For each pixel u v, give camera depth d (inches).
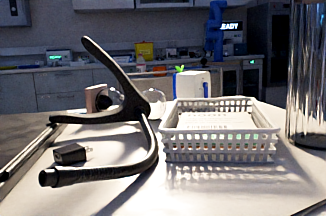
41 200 13.14
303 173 14.49
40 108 126.37
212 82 79.73
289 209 11.48
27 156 16.28
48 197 13.38
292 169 15.00
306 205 11.69
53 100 126.77
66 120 22.39
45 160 17.96
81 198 13.14
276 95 148.77
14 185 14.56
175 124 22.45
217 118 21.75
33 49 141.48
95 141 21.19
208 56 137.25
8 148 16.87
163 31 153.52
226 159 16.18
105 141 21.08
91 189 13.94
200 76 29.43
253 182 13.83
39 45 143.47
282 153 17.19
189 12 154.22
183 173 15.18
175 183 14.12
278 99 149.41
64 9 142.56
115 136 22.16
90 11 139.80
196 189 13.43
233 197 12.58
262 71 148.78
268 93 147.72
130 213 11.75
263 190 13.04
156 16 151.41
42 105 126.29
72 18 144.00
